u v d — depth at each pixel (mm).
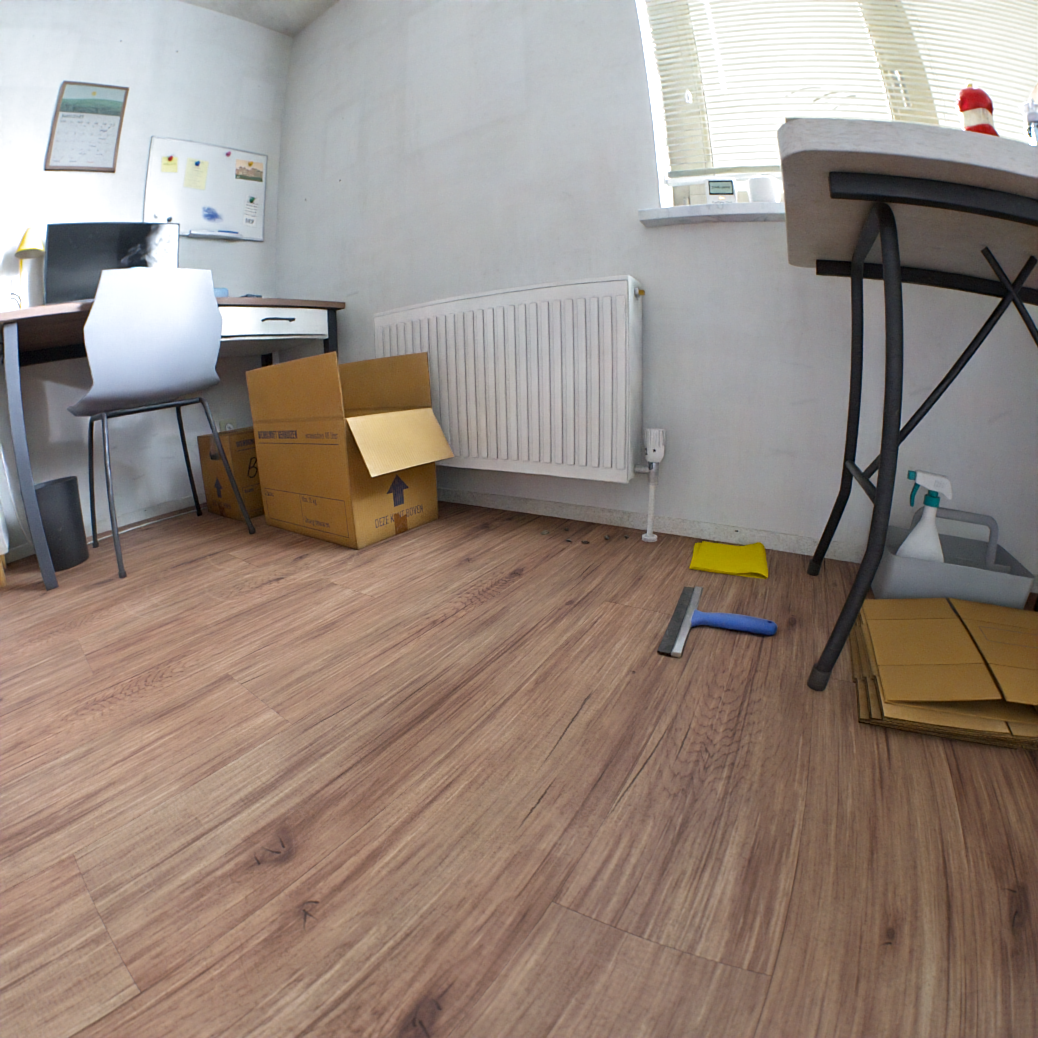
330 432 1107
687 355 1080
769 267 904
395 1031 201
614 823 394
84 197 1025
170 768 428
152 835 332
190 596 892
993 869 218
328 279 1677
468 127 1179
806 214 526
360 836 380
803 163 378
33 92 643
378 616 825
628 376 1050
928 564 653
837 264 709
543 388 1171
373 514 1194
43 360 1056
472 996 233
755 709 534
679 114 990
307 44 1396
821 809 363
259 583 966
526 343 1163
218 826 364
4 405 998
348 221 1544
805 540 1029
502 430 1271
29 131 716
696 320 1041
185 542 1260
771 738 479
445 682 635
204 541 1265
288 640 736
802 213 526
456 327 1264
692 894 306
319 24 1326
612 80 915
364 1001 222
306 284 1757
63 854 270
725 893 300
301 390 1127
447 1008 223
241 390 1855
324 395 1080
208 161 1389
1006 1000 101
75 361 1203
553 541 1196
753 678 598
